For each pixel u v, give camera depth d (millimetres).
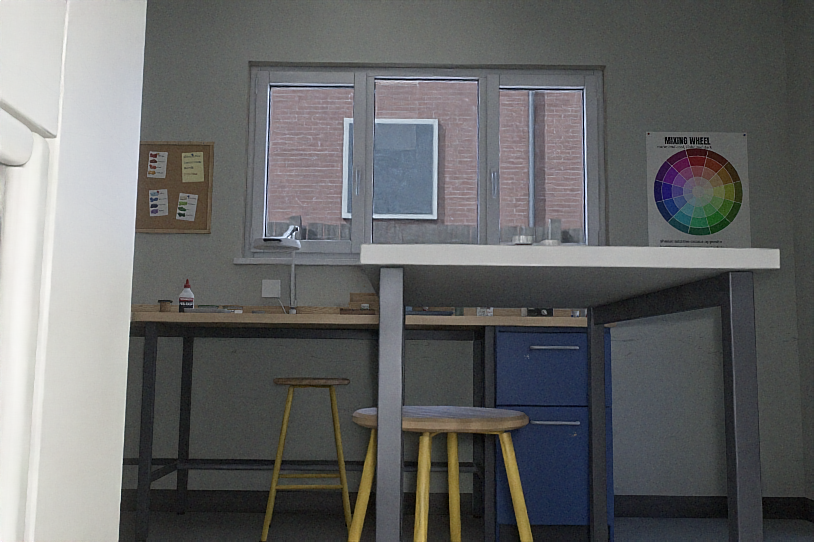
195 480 3626
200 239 3755
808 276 3612
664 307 1425
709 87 3843
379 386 1101
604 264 1094
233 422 3656
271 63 3886
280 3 3892
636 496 3615
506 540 3030
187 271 3738
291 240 3136
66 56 293
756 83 3846
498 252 1096
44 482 280
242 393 3672
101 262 338
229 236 3757
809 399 3590
